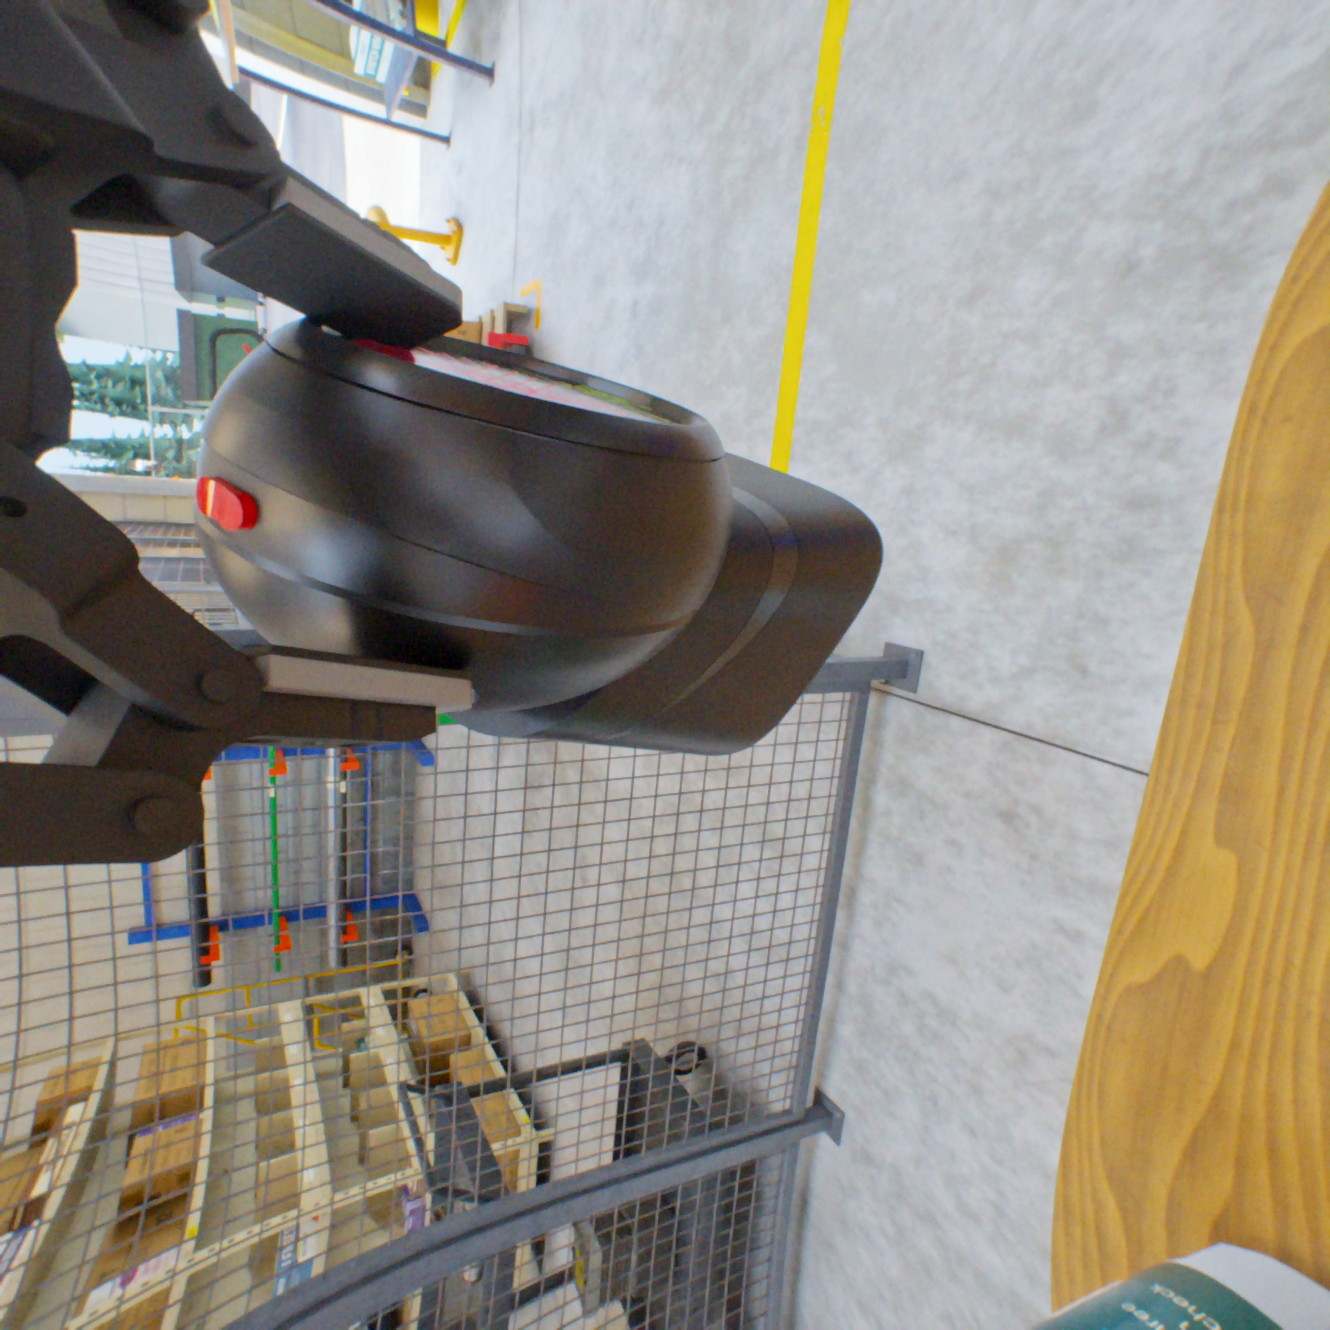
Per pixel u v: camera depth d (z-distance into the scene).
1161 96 1.325
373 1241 3.722
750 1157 1.999
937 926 1.759
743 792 2.377
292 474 0.130
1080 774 1.456
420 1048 4.561
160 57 0.117
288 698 0.117
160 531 4.545
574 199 3.261
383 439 0.127
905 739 1.816
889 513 1.834
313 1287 1.578
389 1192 3.872
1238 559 0.423
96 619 0.094
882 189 1.815
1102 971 0.496
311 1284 1.582
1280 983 0.416
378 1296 1.623
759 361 2.235
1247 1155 0.441
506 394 0.130
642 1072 2.596
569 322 3.347
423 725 0.136
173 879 5.670
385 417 0.127
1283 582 0.405
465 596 0.135
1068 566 1.461
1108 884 1.417
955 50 1.651
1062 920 1.497
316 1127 3.754
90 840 0.089
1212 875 0.439
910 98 1.743
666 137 2.620
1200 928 0.446
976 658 1.642
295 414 0.130
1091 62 1.421
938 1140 1.777
